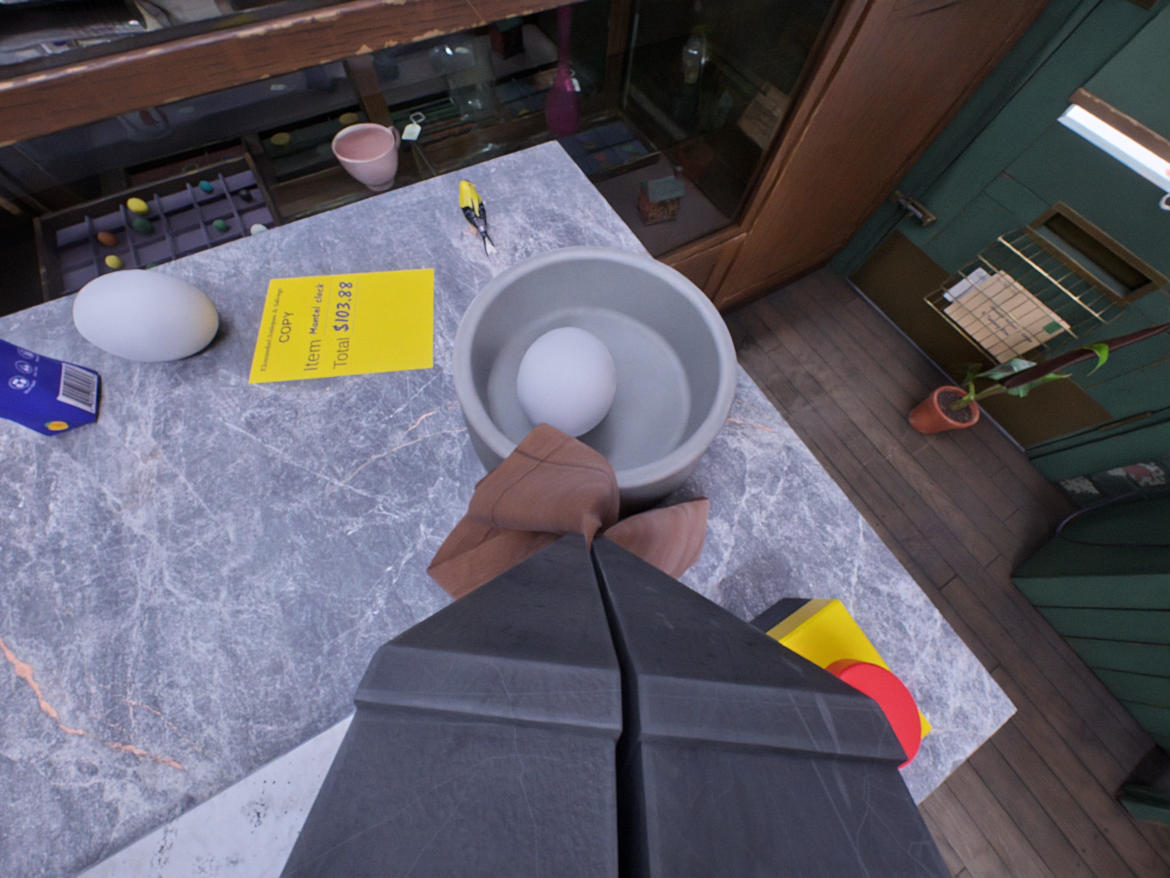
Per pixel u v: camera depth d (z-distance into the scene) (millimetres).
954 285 1204
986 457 1249
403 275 339
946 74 861
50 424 262
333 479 271
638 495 221
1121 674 963
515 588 62
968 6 715
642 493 220
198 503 261
